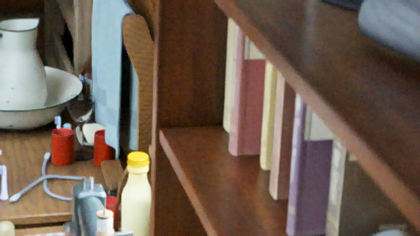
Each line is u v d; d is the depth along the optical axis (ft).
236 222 3.717
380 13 2.824
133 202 7.687
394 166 2.234
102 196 6.868
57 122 9.350
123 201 7.744
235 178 4.039
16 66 9.560
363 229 3.566
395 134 2.391
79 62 10.886
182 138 4.363
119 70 8.302
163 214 4.606
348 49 2.921
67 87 10.077
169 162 4.526
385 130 2.409
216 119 4.507
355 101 2.566
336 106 2.532
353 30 3.079
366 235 3.577
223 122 4.520
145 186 7.709
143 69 8.120
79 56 10.863
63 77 10.179
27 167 9.017
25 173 8.910
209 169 4.103
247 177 4.051
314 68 2.770
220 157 4.208
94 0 9.178
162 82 4.393
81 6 10.687
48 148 9.386
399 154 2.291
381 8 2.824
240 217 3.752
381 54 2.893
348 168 3.470
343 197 3.504
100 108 9.066
